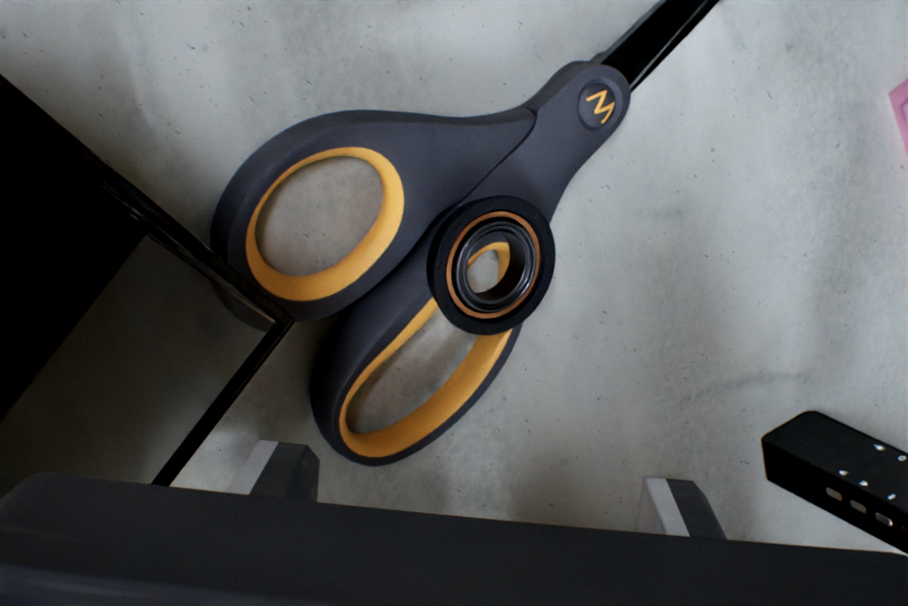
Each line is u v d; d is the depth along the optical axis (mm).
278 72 347
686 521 194
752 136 428
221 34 337
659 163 413
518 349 405
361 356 363
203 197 346
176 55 333
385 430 382
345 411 366
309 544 142
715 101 417
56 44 318
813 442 453
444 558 142
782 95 430
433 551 143
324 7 348
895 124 458
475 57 373
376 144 351
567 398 418
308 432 378
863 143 453
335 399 363
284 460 205
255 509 149
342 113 351
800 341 461
